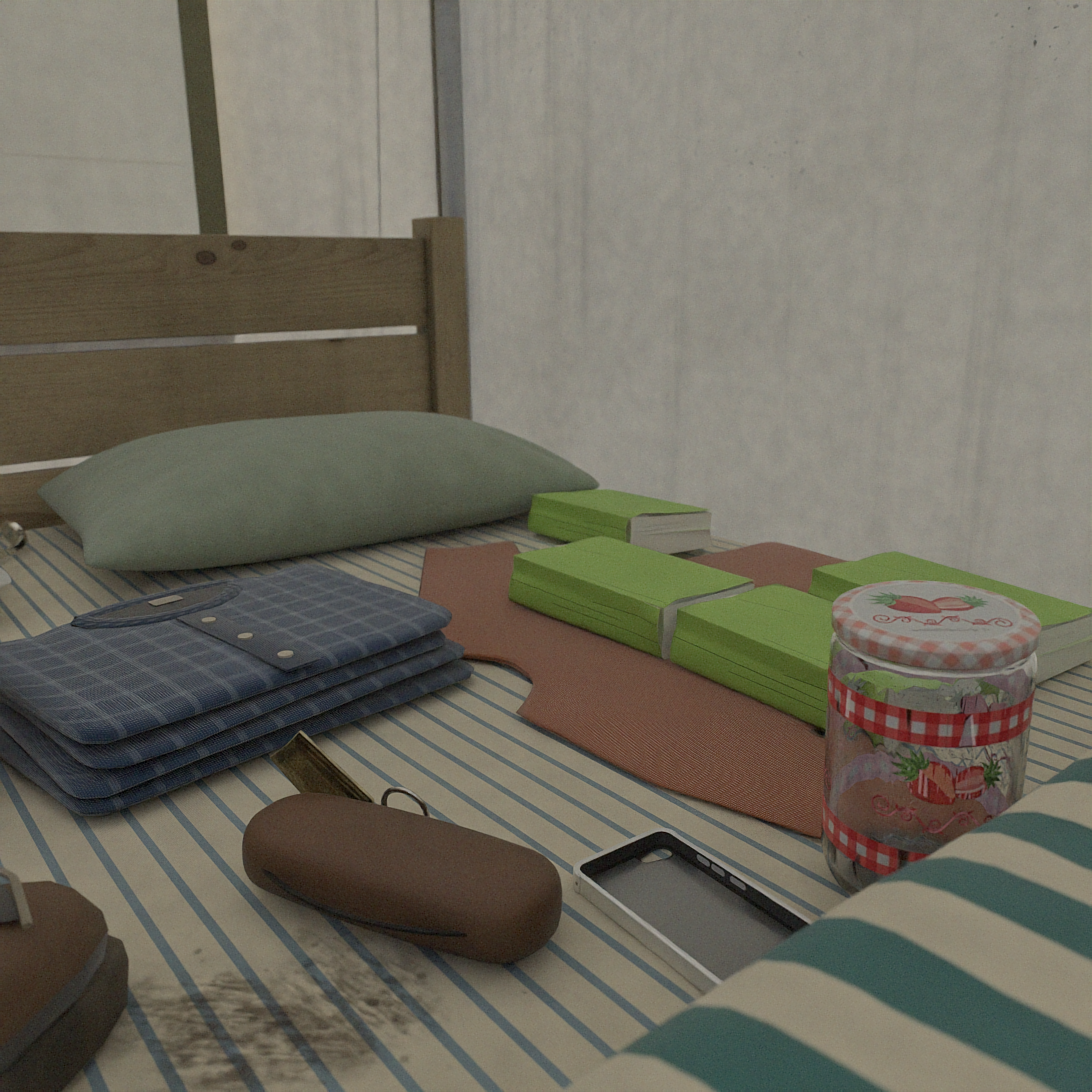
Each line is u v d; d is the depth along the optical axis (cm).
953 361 101.8
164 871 48.6
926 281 102.6
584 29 136.0
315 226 150.9
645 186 130.8
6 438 116.3
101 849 50.7
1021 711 40.4
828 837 45.5
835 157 108.4
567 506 104.1
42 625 83.7
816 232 111.7
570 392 150.8
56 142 128.0
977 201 97.3
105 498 95.5
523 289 156.1
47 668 61.1
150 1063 36.6
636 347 137.5
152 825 52.9
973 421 101.3
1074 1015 22.7
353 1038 37.7
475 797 55.4
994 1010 22.9
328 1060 36.6
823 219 110.7
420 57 155.0
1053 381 94.3
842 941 25.5
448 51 153.3
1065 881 27.9
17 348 127.6
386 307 144.4
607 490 114.5
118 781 53.0
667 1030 23.2
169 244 123.5
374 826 44.5
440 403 151.4
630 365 139.1
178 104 136.4
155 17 132.4
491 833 51.6
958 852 30.2
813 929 26.7
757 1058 21.4
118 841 51.4
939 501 105.8
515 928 39.7
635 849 49.2
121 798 53.0
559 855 49.5
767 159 115.2
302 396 138.9
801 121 111.0
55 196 129.2
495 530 113.2
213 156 138.1
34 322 115.7
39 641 66.6
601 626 77.3
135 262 121.4
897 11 100.7
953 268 100.2
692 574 80.4
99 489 99.0
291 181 146.8
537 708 65.5
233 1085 35.6
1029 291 94.7
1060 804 33.0
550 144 145.2
